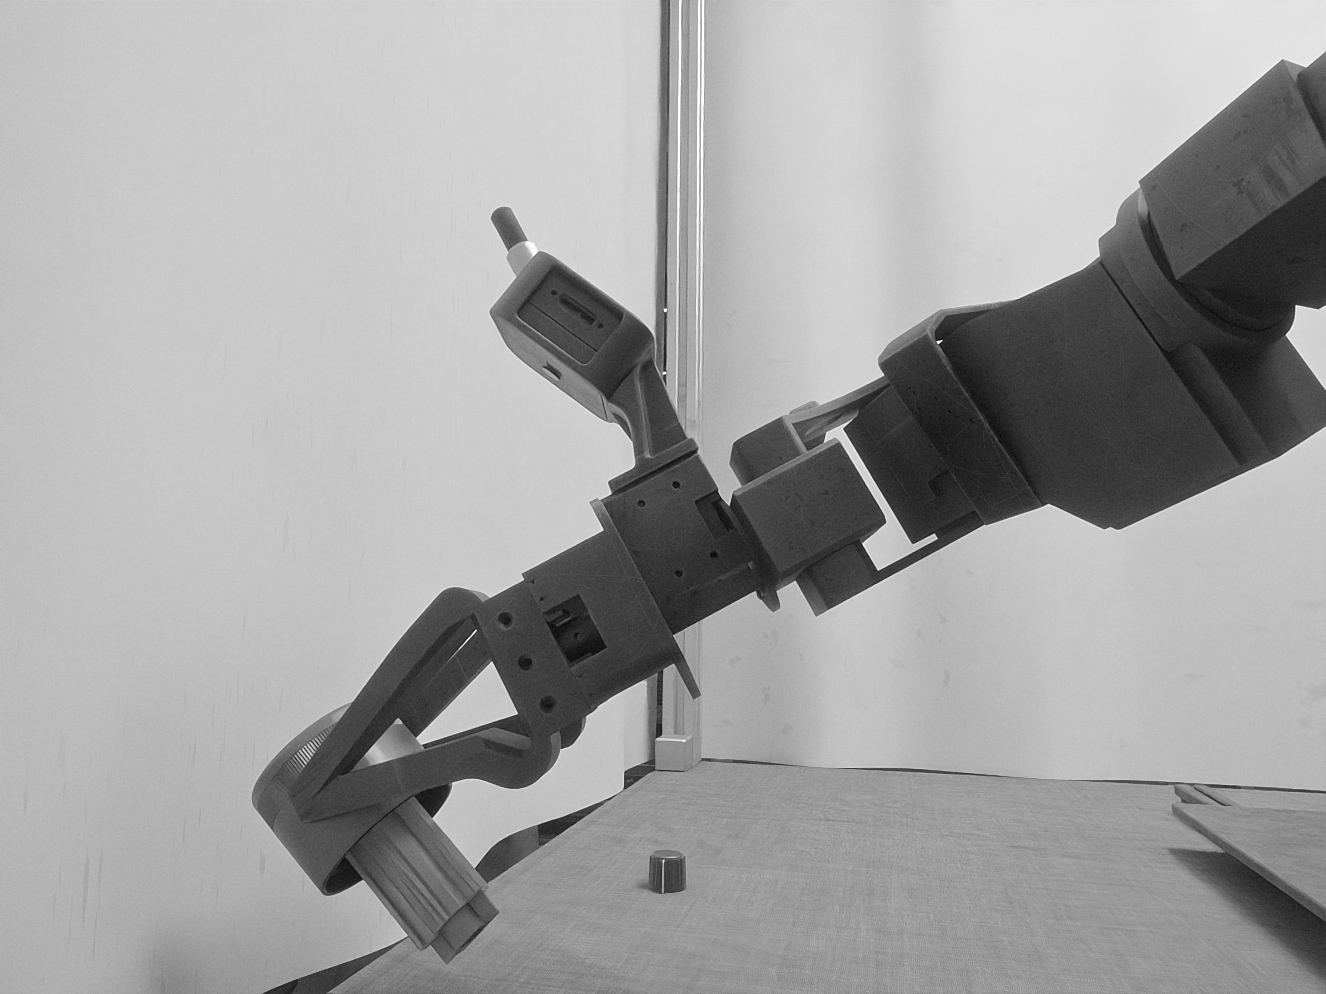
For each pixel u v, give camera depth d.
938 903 0.429
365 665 0.366
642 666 0.209
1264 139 0.172
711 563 0.273
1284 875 0.388
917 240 0.838
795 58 0.884
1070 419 0.226
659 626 0.210
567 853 0.509
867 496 0.254
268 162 0.335
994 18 0.844
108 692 0.246
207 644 0.297
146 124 0.265
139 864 0.259
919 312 0.830
